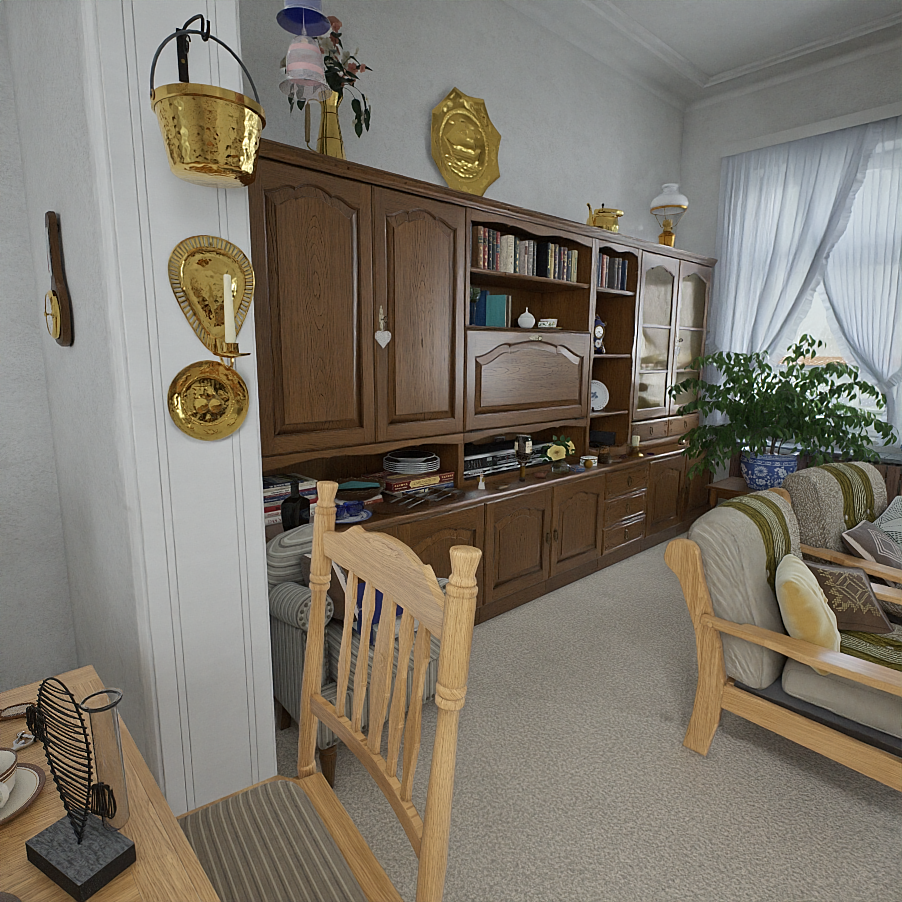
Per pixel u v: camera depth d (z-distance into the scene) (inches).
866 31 141.75
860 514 108.80
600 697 93.45
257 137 43.95
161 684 51.93
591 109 154.32
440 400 109.95
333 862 41.52
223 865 41.06
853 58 153.08
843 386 148.34
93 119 44.54
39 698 29.04
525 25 133.82
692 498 177.81
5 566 79.85
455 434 114.01
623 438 160.73
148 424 48.40
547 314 148.96
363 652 45.36
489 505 113.93
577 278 141.07
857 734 67.29
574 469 134.94
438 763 33.94
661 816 69.50
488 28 126.36
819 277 161.90
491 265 117.02
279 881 39.84
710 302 187.58
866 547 98.16
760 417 153.69
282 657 77.44
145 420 48.21
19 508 80.08
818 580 83.16
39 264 73.44
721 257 180.37
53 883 28.12
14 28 68.32
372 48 107.85
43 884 28.06
